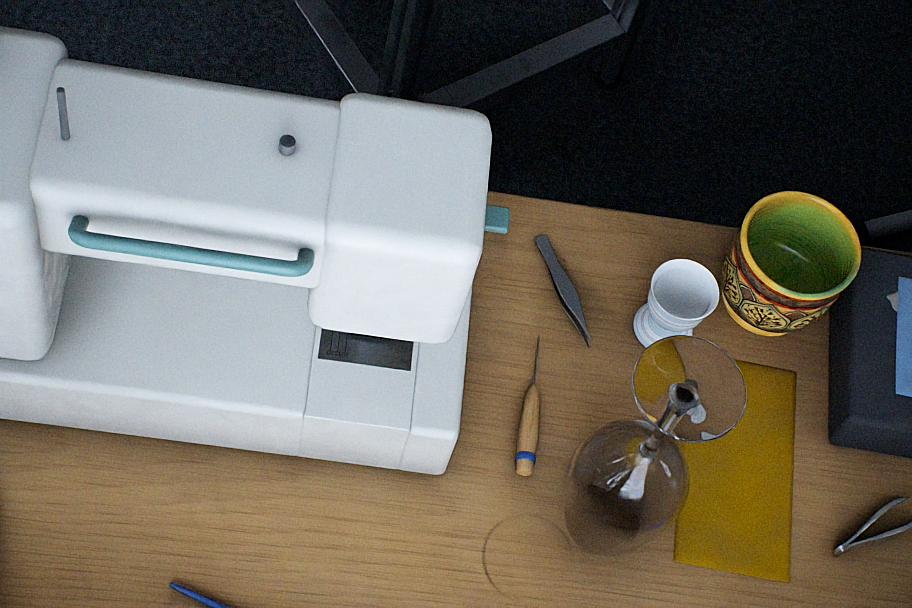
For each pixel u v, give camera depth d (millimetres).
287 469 1174
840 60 2368
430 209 968
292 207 960
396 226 959
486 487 1189
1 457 1148
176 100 981
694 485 1212
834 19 2401
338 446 1150
